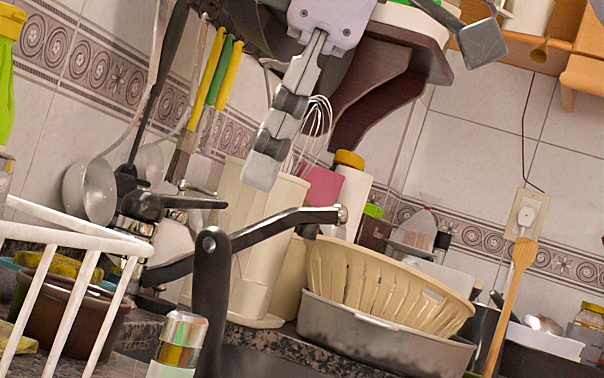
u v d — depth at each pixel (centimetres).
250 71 165.5
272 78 176.0
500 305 168.5
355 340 141.2
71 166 119.0
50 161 116.0
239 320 140.3
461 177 239.5
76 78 115.9
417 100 229.7
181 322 65.1
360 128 218.4
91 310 80.0
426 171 241.5
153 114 137.2
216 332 84.6
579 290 230.7
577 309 230.2
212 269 81.7
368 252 141.1
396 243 207.8
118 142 119.9
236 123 166.1
